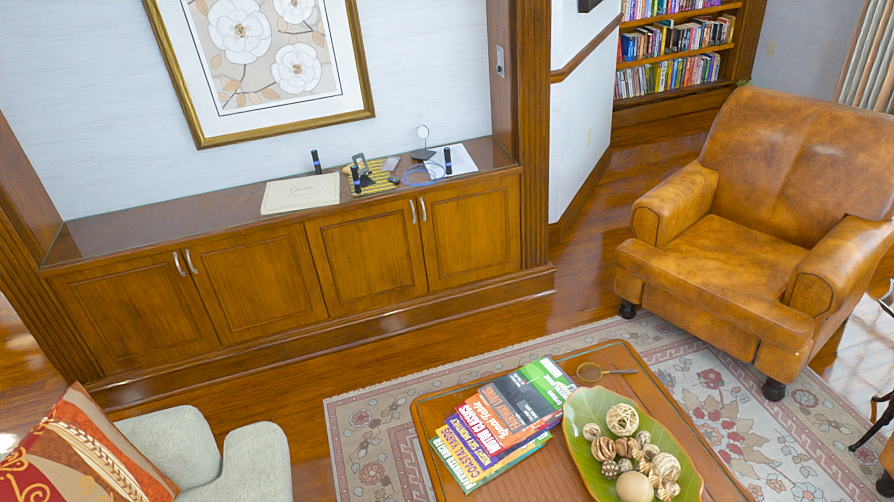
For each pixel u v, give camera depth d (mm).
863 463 2064
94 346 2382
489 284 2810
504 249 2762
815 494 1984
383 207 2441
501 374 1859
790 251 2392
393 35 2430
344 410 2436
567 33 2719
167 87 2278
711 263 2348
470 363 2600
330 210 2347
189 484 1677
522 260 2822
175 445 1607
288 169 2605
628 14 4126
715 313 2260
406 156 2697
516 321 2812
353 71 2435
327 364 2672
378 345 2748
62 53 2114
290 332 2619
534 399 1741
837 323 2337
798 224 2428
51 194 2361
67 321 2277
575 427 1646
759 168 2519
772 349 2162
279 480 1680
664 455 1483
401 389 2506
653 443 1584
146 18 2134
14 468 1258
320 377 2608
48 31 2067
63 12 2050
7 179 2079
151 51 2195
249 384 2607
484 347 2684
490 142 2752
